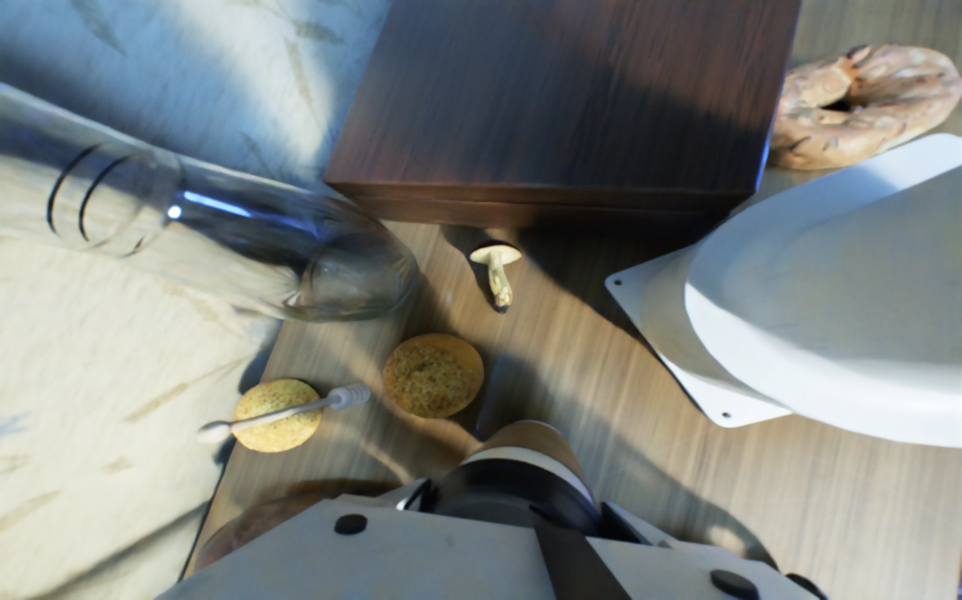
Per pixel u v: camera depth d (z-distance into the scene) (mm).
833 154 159
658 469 171
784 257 101
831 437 152
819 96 169
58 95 146
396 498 94
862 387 96
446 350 193
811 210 111
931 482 139
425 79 187
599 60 154
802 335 95
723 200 132
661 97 141
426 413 188
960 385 68
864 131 150
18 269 149
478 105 171
